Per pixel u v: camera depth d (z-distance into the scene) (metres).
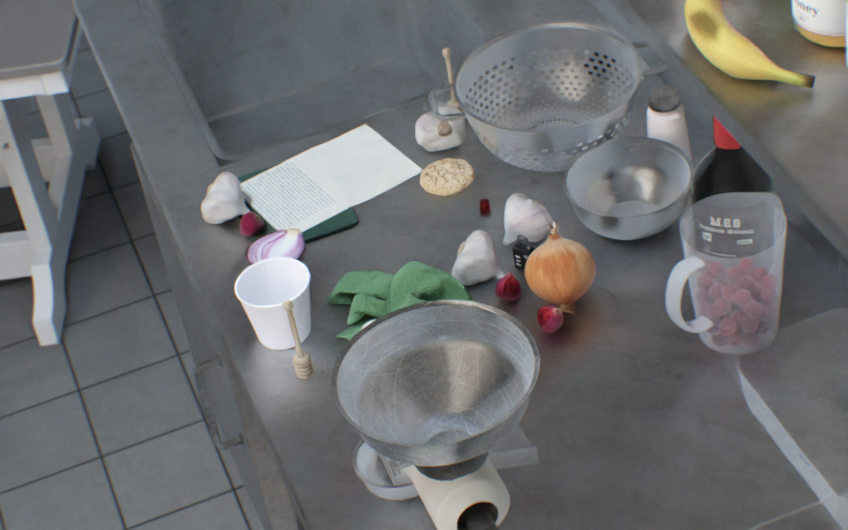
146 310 3.777
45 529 3.342
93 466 3.449
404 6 3.105
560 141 2.334
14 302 3.859
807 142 1.582
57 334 3.726
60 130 3.977
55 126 3.971
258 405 2.172
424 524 1.992
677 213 2.269
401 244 2.365
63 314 3.787
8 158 3.626
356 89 3.111
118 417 3.542
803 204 1.541
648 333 2.172
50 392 3.626
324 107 3.084
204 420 3.502
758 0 1.760
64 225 3.878
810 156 1.567
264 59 3.082
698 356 2.130
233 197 2.422
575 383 2.125
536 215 2.292
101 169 4.184
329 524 2.012
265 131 3.055
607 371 2.133
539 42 2.513
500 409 1.677
